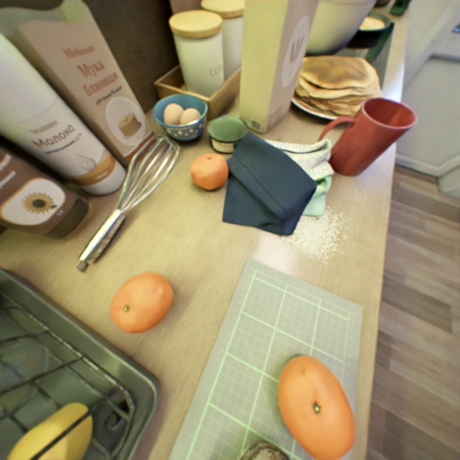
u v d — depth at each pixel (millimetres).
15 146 221
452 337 947
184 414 165
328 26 402
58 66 173
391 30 596
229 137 302
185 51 289
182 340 192
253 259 234
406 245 1187
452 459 745
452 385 856
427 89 1077
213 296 213
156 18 311
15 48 150
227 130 311
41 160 201
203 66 305
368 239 249
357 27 416
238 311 203
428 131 1245
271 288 215
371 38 564
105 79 215
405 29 612
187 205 272
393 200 1355
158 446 156
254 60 251
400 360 899
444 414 809
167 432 160
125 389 151
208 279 222
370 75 355
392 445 763
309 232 253
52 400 149
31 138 173
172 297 193
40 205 193
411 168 1484
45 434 120
